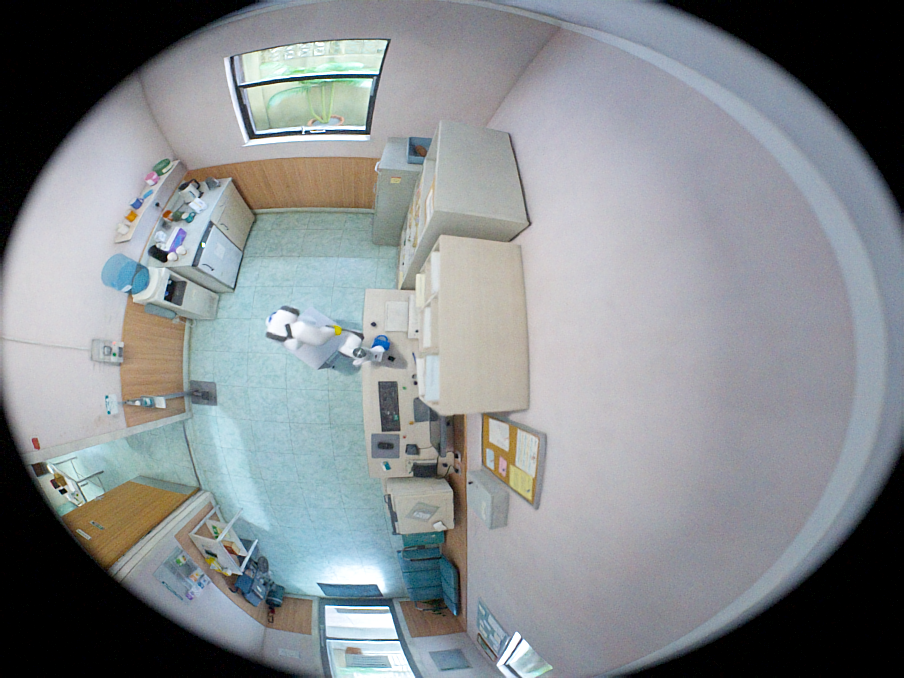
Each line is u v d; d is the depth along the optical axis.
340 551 1.982
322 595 1.638
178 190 1.144
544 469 0.836
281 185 1.920
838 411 0.115
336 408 2.340
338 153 1.626
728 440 0.304
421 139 1.457
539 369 0.941
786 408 0.213
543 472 0.838
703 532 0.251
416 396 1.840
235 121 0.912
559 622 0.386
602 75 0.406
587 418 0.686
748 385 0.294
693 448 0.370
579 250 0.741
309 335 1.124
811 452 0.138
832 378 0.141
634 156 0.471
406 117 1.296
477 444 1.458
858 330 0.097
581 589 0.437
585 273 0.723
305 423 2.229
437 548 1.938
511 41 0.546
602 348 0.661
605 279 0.650
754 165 0.203
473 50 0.649
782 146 0.114
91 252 0.574
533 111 0.850
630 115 0.416
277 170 1.675
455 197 0.910
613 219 0.597
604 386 0.642
